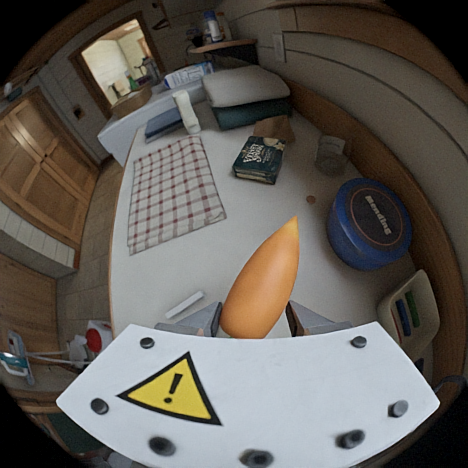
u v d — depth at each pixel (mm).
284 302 107
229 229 307
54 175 1263
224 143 422
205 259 291
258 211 313
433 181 134
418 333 143
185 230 317
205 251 298
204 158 401
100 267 1427
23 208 781
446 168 97
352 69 174
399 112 142
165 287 281
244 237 296
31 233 883
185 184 368
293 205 305
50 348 901
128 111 552
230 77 411
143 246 320
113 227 373
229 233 304
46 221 1120
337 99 276
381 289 209
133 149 530
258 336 98
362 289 219
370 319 194
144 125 631
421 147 134
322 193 305
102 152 2211
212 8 387
